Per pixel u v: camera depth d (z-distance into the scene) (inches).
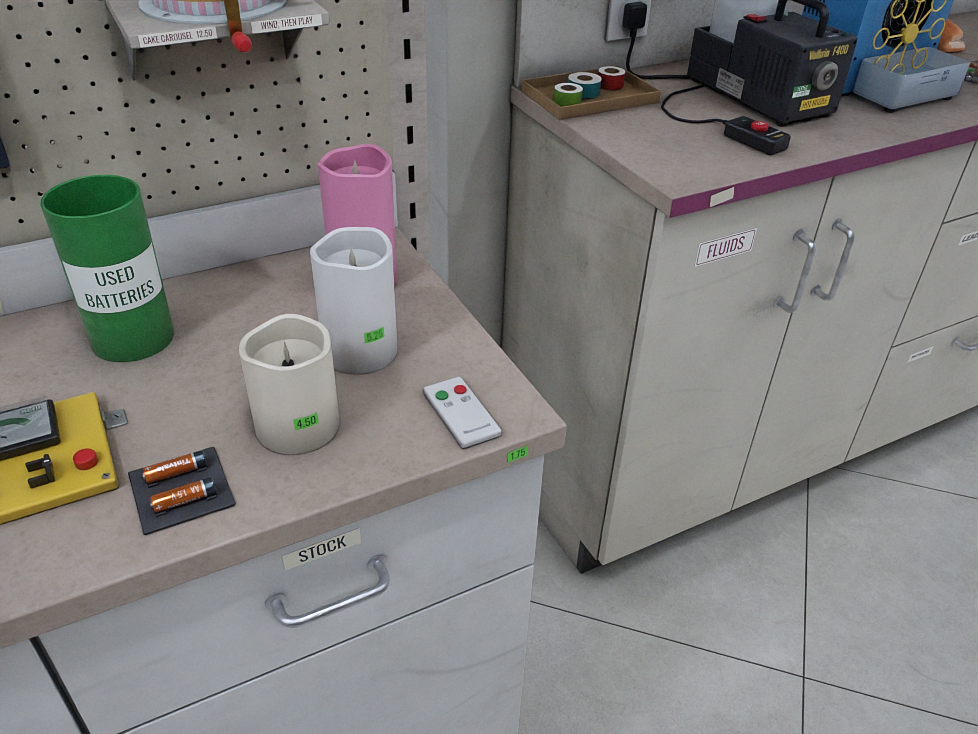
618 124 51.74
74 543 25.62
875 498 76.01
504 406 31.01
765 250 51.70
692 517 67.00
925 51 56.36
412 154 39.81
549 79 55.95
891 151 50.49
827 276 56.43
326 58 35.29
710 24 55.68
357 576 30.66
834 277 54.71
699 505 66.41
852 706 60.18
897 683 61.68
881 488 77.00
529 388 31.85
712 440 61.67
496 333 69.93
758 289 53.67
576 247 54.99
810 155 48.85
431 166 60.98
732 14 53.44
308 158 37.48
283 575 28.74
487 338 34.26
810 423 67.16
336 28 34.76
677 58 60.94
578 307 56.93
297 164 37.40
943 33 63.57
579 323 57.41
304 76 35.29
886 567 69.96
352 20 34.88
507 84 56.87
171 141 34.28
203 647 28.96
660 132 50.94
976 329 71.28
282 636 30.63
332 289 29.94
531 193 58.47
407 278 37.62
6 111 30.91
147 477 27.09
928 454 80.65
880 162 50.61
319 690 33.73
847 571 69.54
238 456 28.68
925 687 61.48
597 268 53.36
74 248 29.29
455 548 32.48
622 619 65.41
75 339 33.56
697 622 65.36
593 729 58.39
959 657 63.49
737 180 46.08
